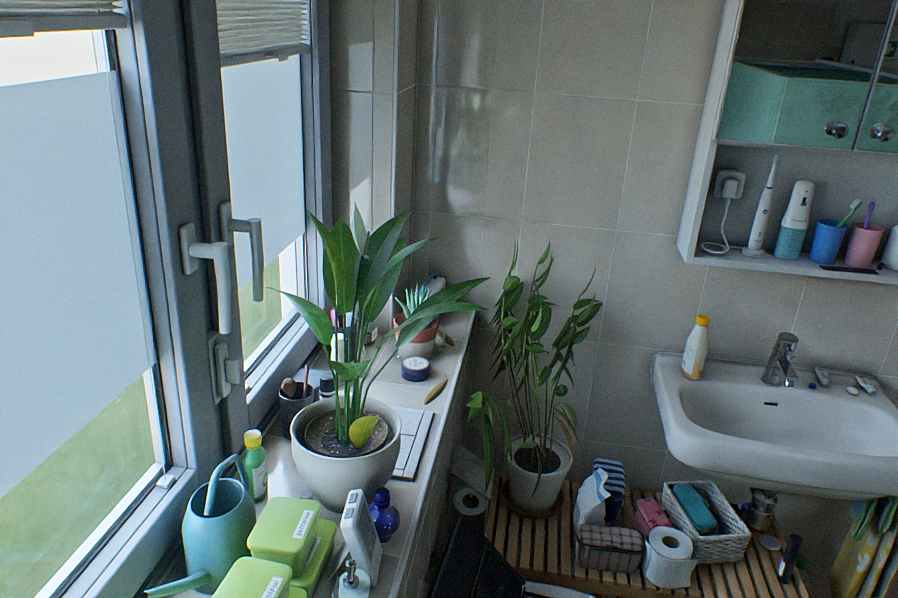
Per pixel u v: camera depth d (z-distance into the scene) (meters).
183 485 1.027
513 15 1.635
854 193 1.657
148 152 0.867
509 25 1.645
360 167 1.602
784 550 1.816
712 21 1.574
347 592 0.931
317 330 0.998
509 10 1.632
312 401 1.313
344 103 1.549
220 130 1.017
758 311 1.828
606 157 1.732
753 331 1.852
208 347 1.061
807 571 2.132
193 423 1.034
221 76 1.002
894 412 1.707
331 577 1.012
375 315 1.138
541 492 1.835
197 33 0.922
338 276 1.039
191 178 0.983
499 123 1.740
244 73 1.166
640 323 1.894
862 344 1.819
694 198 1.639
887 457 1.527
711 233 1.749
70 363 0.799
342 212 1.654
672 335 1.893
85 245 0.803
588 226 1.809
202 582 0.939
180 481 1.033
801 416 1.795
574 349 1.957
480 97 1.722
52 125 0.728
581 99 1.686
